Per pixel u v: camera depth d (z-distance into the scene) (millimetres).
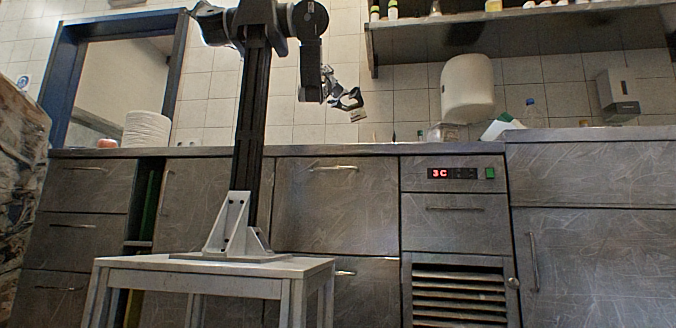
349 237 1021
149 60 4202
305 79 968
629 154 947
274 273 585
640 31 1523
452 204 988
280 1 2168
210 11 979
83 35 2542
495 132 1223
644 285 867
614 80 1548
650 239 889
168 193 1181
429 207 957
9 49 2552
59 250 1209
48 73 2330
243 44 1005
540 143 1000
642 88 1614
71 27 2447
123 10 2422
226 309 1038
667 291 854
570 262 912
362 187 1053
